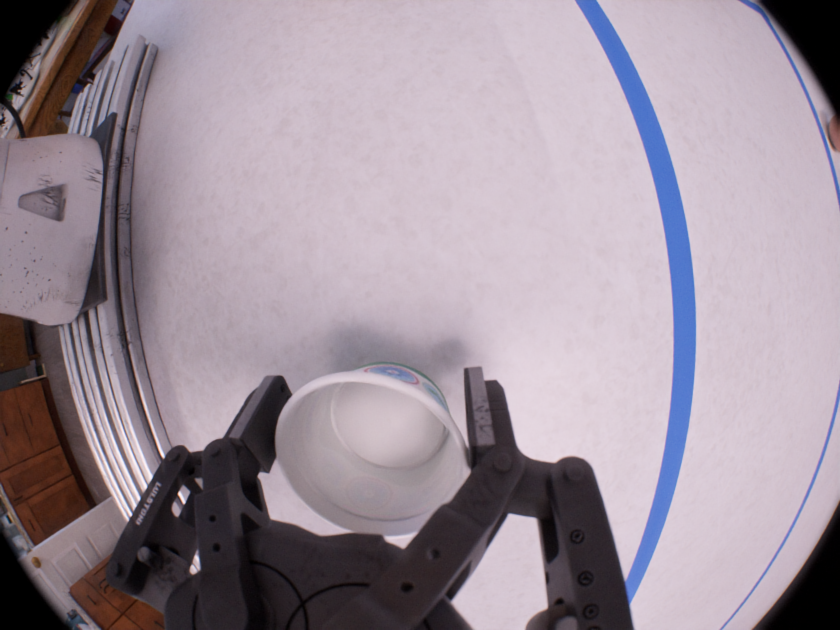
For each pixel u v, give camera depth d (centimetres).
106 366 13.5
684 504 13.0
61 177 8.1
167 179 14.4
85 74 47.7
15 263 6.4
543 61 11.4
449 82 12.1
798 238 9.7
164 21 13.1
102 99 12.0
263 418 10.1
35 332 129.3
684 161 11.0
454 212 12.9
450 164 12.7
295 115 13.1
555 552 6.0
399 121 12.7
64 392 125.8
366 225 13.4
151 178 14.6
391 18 11.9
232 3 12.4
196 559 14.5
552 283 12.8
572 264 12.6
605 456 13.3
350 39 12.3
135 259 15.3
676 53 9.8
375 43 12.2
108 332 13.0
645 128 11.1
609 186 11.9
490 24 11.4
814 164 8.1
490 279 13.1
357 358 14.1
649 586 13.9
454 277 13.2
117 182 13.6
